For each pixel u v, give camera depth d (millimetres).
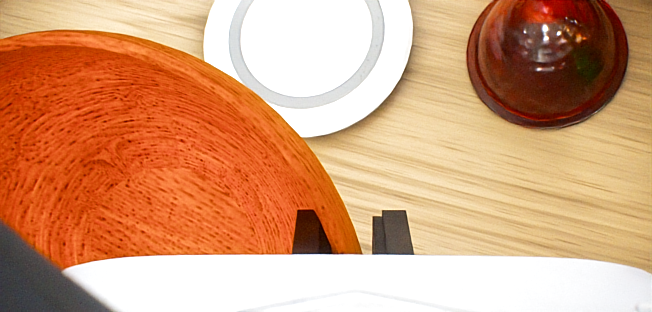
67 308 69
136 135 299
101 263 196
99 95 289
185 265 194
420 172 561
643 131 549
